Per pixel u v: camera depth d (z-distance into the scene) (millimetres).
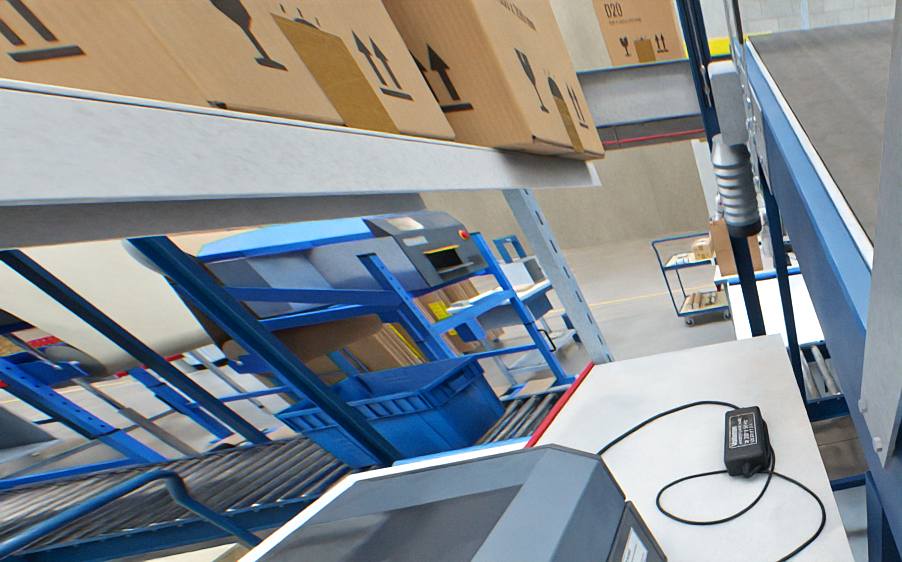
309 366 3308
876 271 184
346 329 2386
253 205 417
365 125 260
